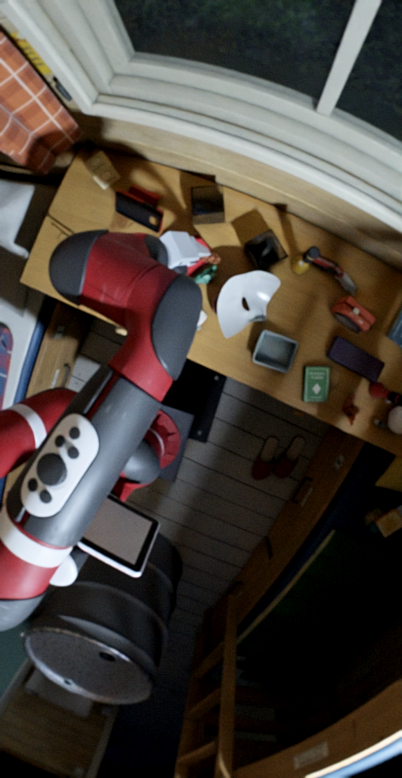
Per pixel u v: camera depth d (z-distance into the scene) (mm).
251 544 1734
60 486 271
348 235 735
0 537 265
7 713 1213
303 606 1284
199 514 1735
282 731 1004
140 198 789
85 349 1664
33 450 525
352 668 1345
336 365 814
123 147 751
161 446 887
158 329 298
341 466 1249
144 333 299
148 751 2432
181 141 621
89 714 1546
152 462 654
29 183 1075
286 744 939
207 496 1714
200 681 1230
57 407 605
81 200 815
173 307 306
